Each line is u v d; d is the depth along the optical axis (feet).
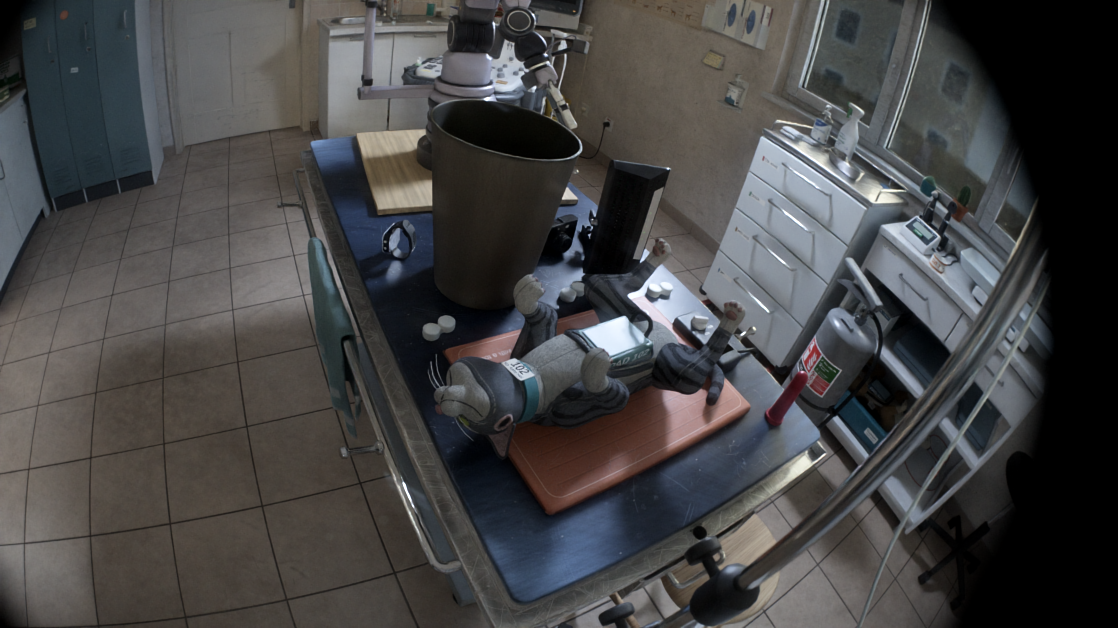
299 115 10.883
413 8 9.848
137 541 3.649
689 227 9.074
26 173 6.280
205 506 4.117
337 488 4.547
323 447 4.862
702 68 7.672
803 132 6.237
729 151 7.737
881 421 4.909
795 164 4.997
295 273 6.861
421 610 3.755
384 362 2.715
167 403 4.909
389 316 2.707
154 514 3.910
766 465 2.199
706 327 2.787
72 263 6.485
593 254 2.996
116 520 3.736
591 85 10.646
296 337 5.948
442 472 2.191
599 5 9.510
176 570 3.562
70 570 3.168
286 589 3.691
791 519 4.649
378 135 4.459
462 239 2.518
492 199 2.276
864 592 3.854
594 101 10.718
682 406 2.380
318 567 3.908
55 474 3.864
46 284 6.023
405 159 4.090
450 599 3.865
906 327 5.061
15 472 3.683
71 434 4.287
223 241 7.279
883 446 0.604
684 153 8.733
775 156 5.237
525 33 2.486
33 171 6.603
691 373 2.012
